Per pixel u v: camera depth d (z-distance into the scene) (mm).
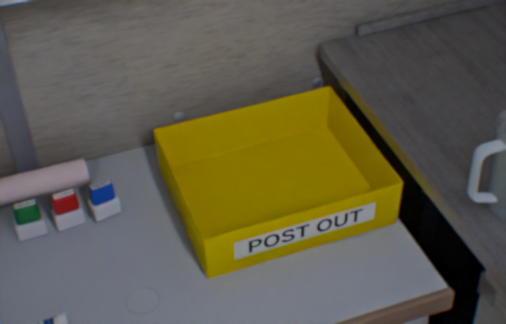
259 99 1712
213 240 1354
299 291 1392
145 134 1661
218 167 1620
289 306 1369
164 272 1427
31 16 1417
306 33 1649
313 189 1571
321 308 1365
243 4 1553
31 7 1407
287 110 1645
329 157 1638
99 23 1470
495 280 1248
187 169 1617
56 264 1445
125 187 1585
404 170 2020
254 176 1600
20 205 1451
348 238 1480
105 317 1359
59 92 1529
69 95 1540
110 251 1465
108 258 1453
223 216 1521
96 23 1468
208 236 1485
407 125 1475
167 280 1414
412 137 1451
